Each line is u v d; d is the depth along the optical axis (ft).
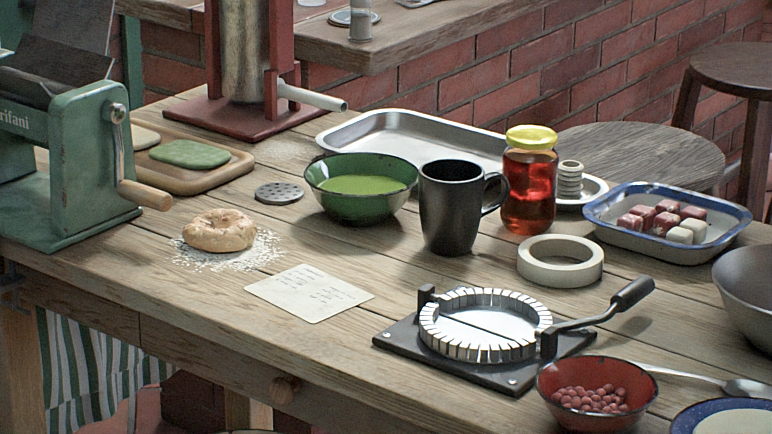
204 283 6.003
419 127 7.493
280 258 6.215
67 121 6.106
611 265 6.188
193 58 9.105
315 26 8.506
